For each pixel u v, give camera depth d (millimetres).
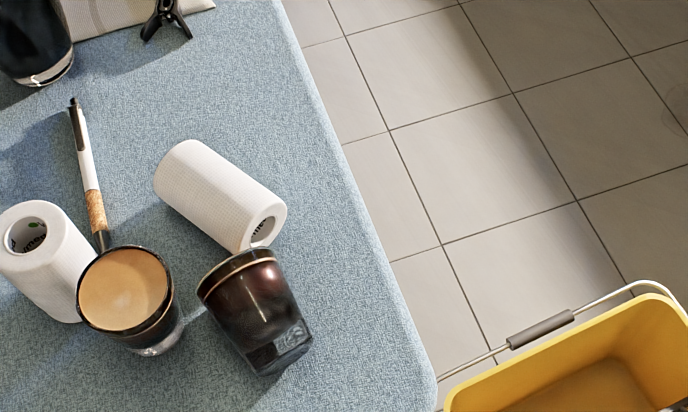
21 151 496
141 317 366
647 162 1505
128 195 474
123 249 386
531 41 1690
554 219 1444
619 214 1444
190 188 426
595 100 1594
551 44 1683
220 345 419
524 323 1335
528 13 1736
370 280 436
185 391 405
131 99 516
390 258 1414
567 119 1570
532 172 1504
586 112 1578
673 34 1684
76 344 422
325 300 431
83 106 514
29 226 388
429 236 1436
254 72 525
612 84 1615
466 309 1353
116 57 537
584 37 1690
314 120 500
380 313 425
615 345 1230
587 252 1404
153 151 492
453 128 1569
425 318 1347
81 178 482
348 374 407
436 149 1543
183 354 417
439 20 1735
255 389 404
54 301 398
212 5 559
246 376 408
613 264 1389
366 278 437
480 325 1336
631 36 1686
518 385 1155
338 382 405
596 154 1520
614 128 1553
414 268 1401
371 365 409
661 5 1733
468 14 1742
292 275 440
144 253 385
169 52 538
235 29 547
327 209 463
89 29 550
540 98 1602
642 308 1113
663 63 1640
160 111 509
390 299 429
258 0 562
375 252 447
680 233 1418
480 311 1350
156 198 472
